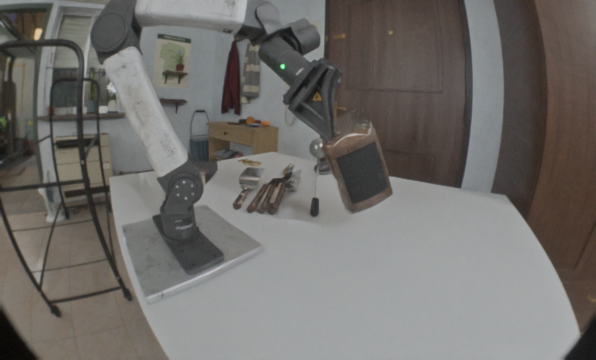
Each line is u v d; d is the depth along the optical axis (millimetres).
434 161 1021
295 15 1579
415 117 1087
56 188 1001
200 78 2310
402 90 1118
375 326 169
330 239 379
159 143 257
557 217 278
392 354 122
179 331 137
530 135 437
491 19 717
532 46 376
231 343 140
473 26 799
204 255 262
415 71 1062
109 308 474
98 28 167
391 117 1179
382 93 1203
